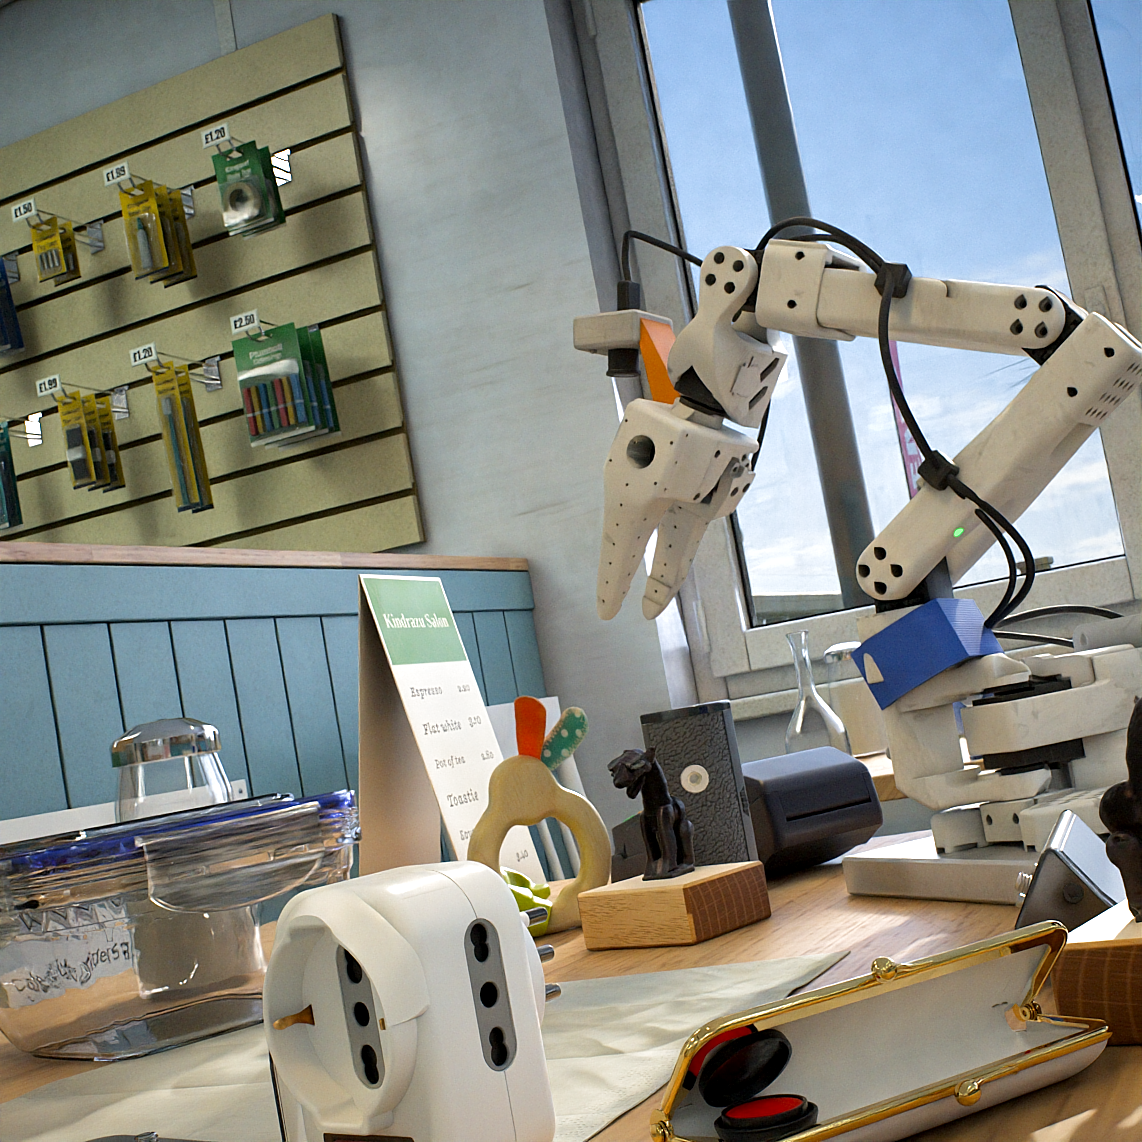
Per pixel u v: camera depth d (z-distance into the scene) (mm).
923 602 691
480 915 366
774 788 848
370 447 2674
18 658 1571
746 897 713
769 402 820
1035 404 656
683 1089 338
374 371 2686
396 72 2677
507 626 2487
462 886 369
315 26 2719
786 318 708
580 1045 505
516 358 2587
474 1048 357
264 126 2761
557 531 2557
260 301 2763
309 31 2723
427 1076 349
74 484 2771
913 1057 380
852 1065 372
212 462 2804
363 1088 368
